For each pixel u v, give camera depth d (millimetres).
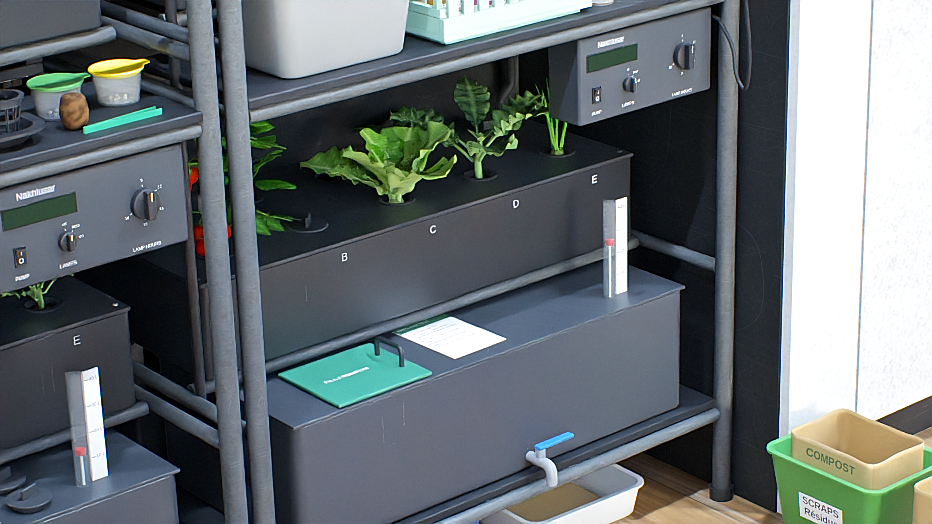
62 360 2995
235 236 2902
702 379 3712
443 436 3279
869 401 3713
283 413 3128
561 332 3385
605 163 3580
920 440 3464
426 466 3272
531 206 3497
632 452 3521
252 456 3017
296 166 3598
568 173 3531
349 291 3296
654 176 3676
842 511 3426
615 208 3464
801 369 3569
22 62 2925
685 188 3624
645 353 3524
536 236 3522
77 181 2719
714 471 3690
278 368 3254
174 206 2823
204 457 3306
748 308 3580
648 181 3691
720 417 3647
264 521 3051
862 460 3570
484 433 3334
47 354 2977
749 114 3466
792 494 3507
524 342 3344
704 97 3535
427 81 3755
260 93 2872
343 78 2937
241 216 2888
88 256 2758
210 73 2791
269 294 3198
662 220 3688
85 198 2733
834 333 3601
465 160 3603
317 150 3639
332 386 3194
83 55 3126
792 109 3399
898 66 3525
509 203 3464
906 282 3692
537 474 3412
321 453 3130
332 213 3379
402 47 3033
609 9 3228
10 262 2687
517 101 3584
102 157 2726
